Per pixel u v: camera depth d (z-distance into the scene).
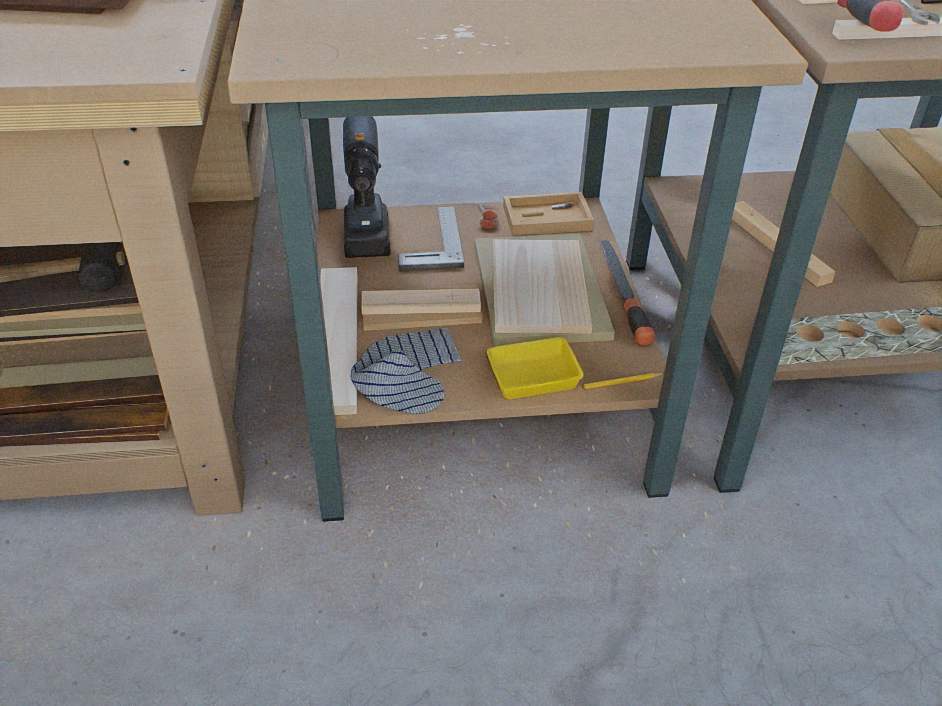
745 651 1.271
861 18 1.022
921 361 1.396
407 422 1.361
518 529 1.423
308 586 1.340
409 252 1.665
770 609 1.322
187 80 0.937
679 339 1.267
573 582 1.352
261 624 1.292
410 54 0.994
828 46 1.024
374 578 1.352
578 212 1.761
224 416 1.331
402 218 1.749
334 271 1.587
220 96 1.705
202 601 1.319
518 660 1.255
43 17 1.054
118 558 1.373
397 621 1.298
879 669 1.254
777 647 1.277
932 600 1.338
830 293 1.522
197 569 1.360
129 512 1.438
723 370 1.440
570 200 1.785
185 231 1.136
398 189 2.177
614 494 1.479
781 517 1.449
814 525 1.438
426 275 1.613
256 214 1.953
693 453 1.549
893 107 2.534
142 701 1.204
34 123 0.947
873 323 1.423
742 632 1.293
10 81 0.929
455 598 1.328
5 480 1.347
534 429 1.586
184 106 0.952
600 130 1.727
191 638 1.274
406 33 1.037
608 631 1.291
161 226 1.104
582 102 1.029
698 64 0.984
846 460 1.542
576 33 1.044
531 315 1.479
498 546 1.398
